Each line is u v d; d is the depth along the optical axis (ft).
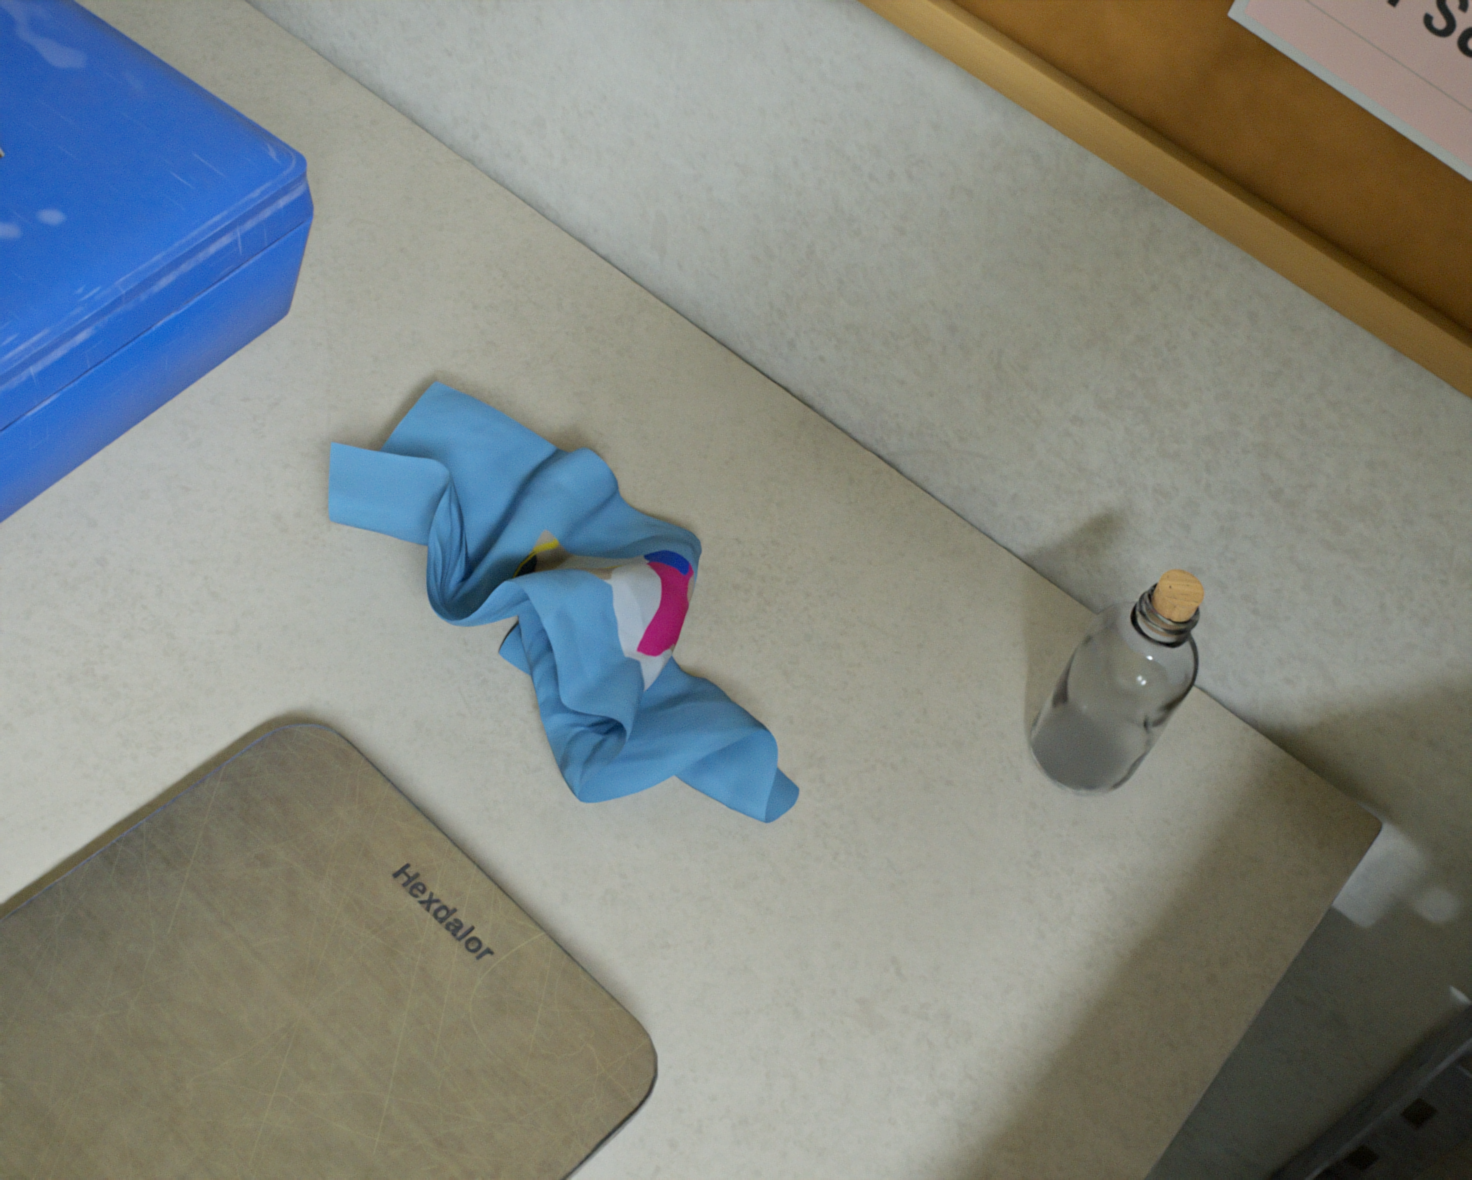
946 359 2.410
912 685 2.318
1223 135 1.937
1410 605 2.176
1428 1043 2.458
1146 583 2.414
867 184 2.327
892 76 2.209
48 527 2.220
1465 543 2.082
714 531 2.400
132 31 2.737
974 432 2.452
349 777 2.035
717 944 2.067
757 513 2.430
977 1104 2.015
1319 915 2.235
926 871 2.169
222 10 2.799
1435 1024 2.542
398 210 2.626
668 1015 2.008
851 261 2.417
